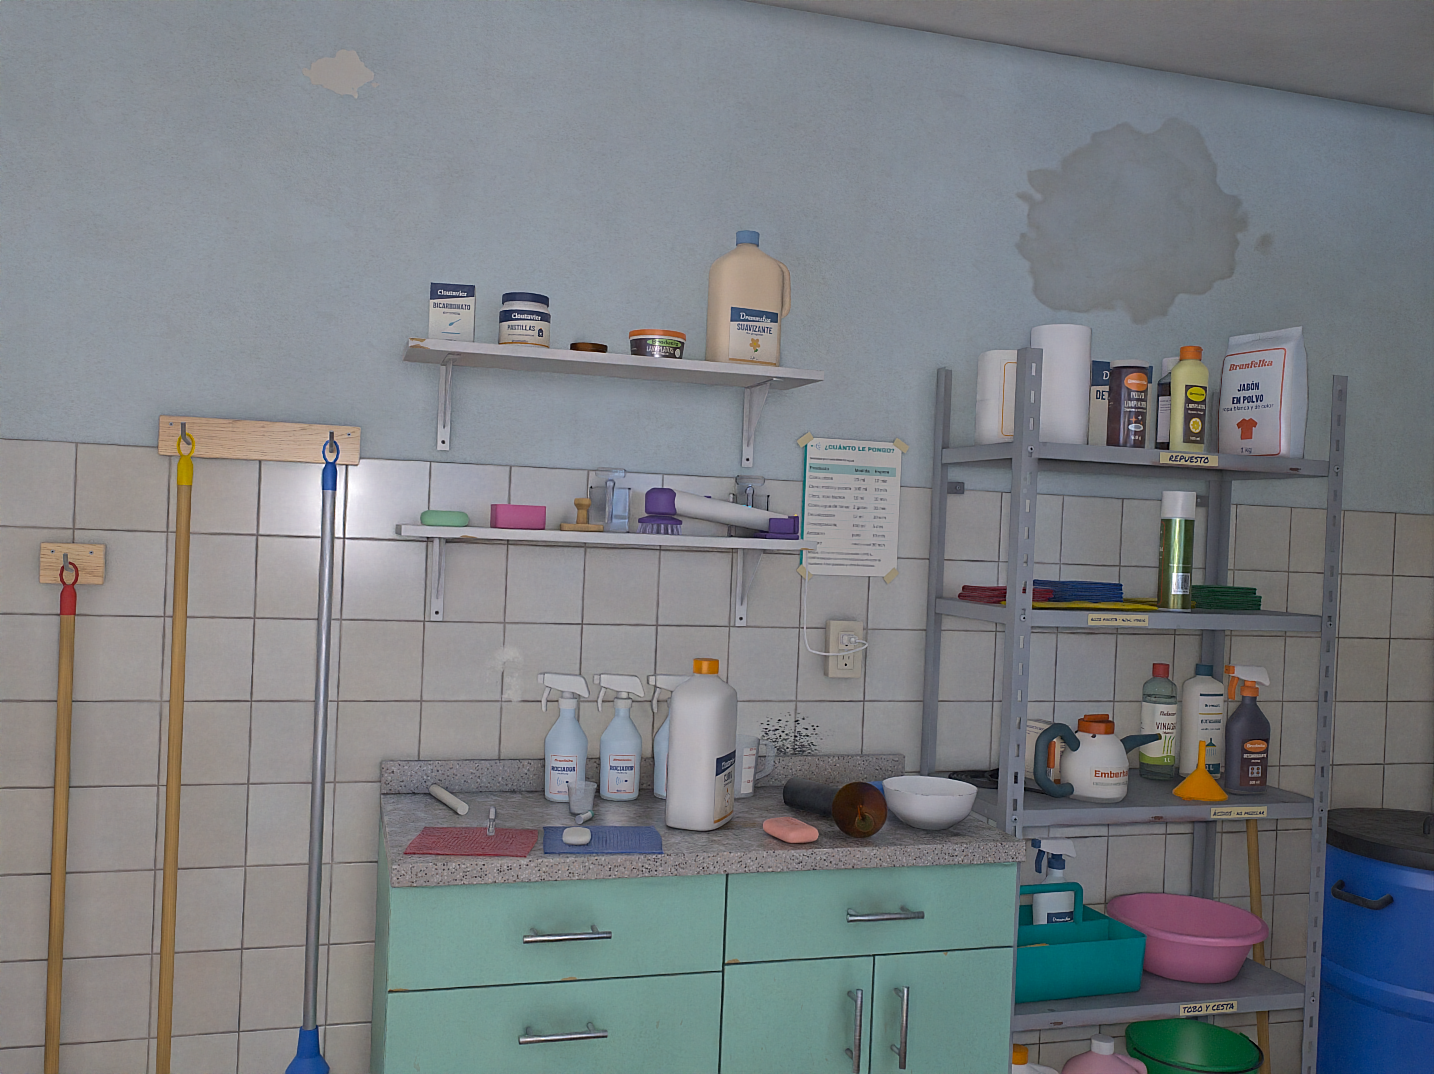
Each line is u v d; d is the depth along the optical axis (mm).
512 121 2382
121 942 2216
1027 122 2692
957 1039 2155
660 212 2468
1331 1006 2679
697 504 2369
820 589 2577
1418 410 3006
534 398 2405
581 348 2295
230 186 2243
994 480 2689
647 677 2391
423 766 2340
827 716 2588
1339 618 2949
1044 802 2392
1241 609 2644
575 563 2431
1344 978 2637
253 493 2262
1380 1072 2569
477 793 2360
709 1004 2027
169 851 2167
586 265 2428
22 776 2166
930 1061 2142
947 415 2641
